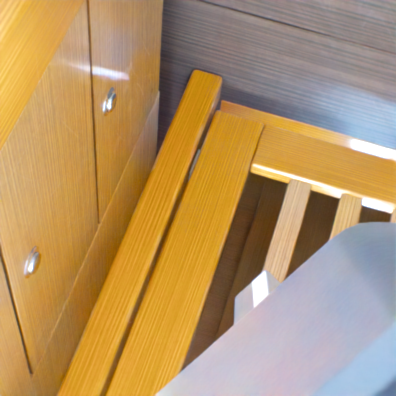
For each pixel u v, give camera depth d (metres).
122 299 0.925
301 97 1.104
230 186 1.030
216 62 1.098
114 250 1.070
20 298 0.712
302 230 2.347
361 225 0.078
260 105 1.141
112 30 0.749
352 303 0.065
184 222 0.997
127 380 0.886
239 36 1.048
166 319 0.927
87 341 0.895
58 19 0.585
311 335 0.066
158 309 0.933
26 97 0.568
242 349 0.074
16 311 0.716
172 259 0.968
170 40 1.090
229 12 1.020
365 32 0.982
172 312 0.932
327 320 0.066
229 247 2.320
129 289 0.932
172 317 0.929
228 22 1.034
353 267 0.070
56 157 0.694
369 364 0.057
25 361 0.791
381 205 1.040
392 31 0.969
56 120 0.664
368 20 0.967
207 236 0.989
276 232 1.004
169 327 0.922
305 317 0.069
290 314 0.072
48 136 0.655
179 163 1.030
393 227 0.077
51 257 0.773
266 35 1.033
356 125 1.117
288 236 1.002
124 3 0.762
